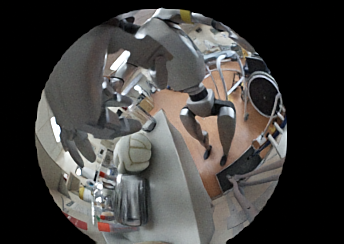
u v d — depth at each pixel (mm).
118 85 202
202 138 511
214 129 841
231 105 180
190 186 87
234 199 130
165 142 171
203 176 639
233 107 177
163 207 78
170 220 54
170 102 2436
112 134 71
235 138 553
